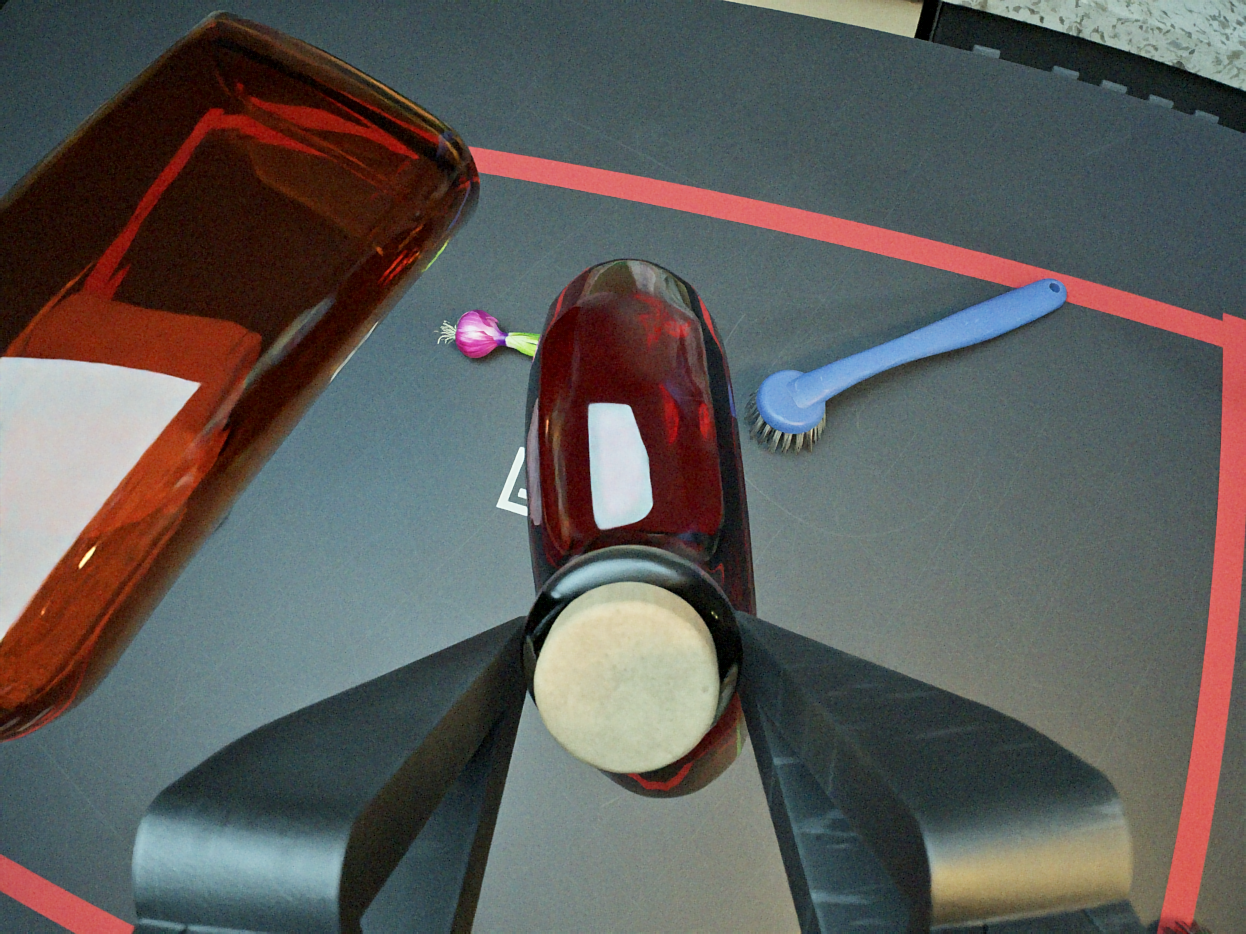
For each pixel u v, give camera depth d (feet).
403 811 0.265
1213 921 1.394
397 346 1.920
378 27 2.307
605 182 2.052
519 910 1.493
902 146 2.056
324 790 0.242
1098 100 2.098
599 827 1.541
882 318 1.885
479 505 1.776
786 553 1.708
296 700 1.648
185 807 0.224
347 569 1.740
